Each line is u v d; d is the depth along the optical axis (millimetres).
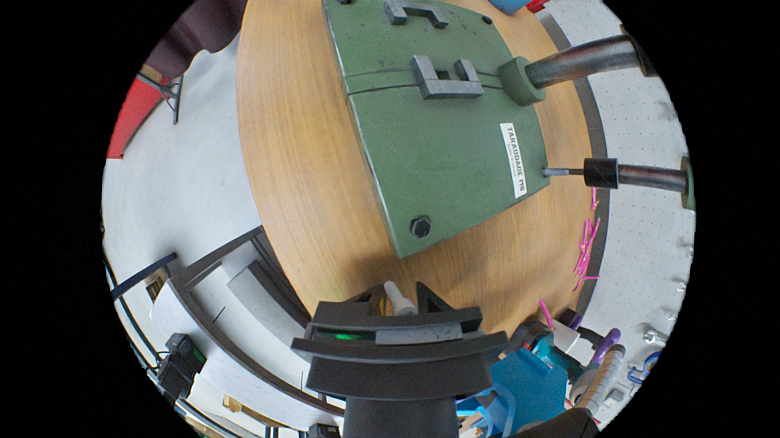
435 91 106
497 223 184
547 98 201
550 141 208
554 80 94
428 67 102
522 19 172
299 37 93
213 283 759
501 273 200
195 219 679
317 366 59
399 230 125
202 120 591
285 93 104
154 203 479
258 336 899
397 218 124
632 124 126
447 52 116
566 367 139
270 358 939
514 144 150
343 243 136
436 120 122
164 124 409
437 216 133
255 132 102
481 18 120
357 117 106
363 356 62
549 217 225
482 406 101
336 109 119
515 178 155
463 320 74
